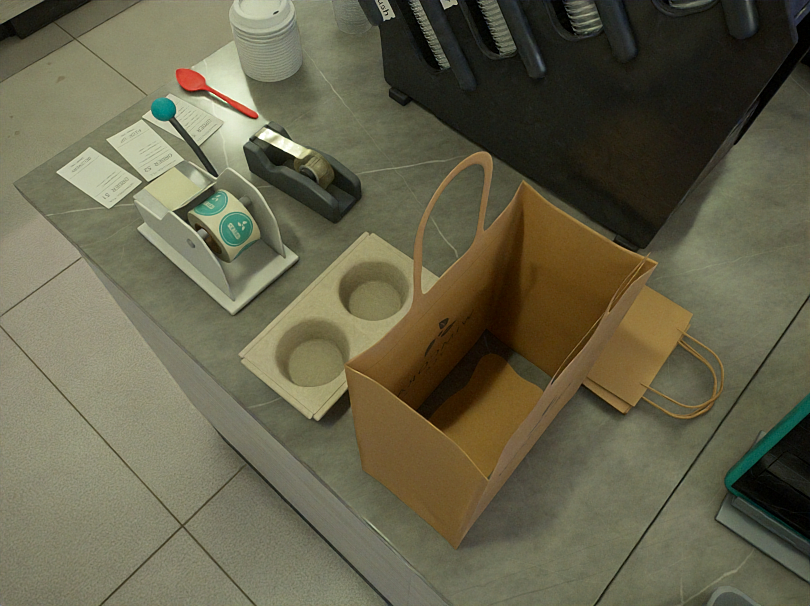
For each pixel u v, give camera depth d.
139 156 0.918
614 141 0.743
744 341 0.785
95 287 1.872
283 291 0.814
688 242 0.855
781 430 0.617
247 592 1.485
